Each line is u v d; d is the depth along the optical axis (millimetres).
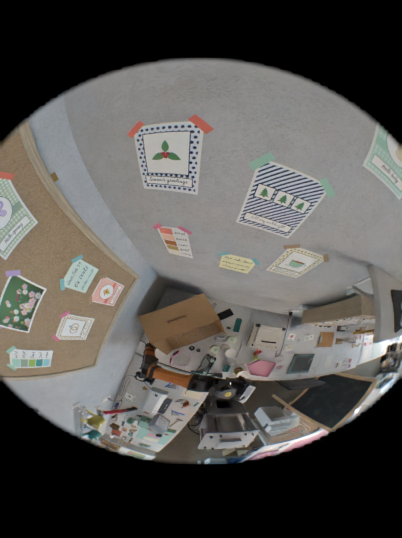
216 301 947
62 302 217
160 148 127
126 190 227
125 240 429
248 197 177
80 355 248
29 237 114
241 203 194
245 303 813
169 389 538
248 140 93
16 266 93
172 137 108
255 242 270
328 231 165
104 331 392
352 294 266
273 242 250
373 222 91
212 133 95
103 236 327
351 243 154
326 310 397
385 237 87
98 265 331
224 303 937
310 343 680
